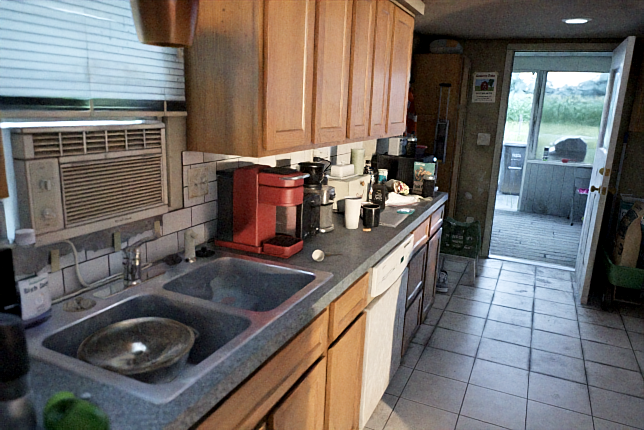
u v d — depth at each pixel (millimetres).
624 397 2580
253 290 1702
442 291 3890
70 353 1177
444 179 4444
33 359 1018
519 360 2914
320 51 1886
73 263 1353
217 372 1000
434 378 2680
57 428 701
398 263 2183
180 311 1345
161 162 1528
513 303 3769
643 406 2508
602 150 3840
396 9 2685
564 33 3964
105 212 1362
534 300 3848
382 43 2568
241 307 1730
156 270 1531
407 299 2556
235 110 1613
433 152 4345
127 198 1424
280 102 1671
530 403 2490
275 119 1641
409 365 2802
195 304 1321
